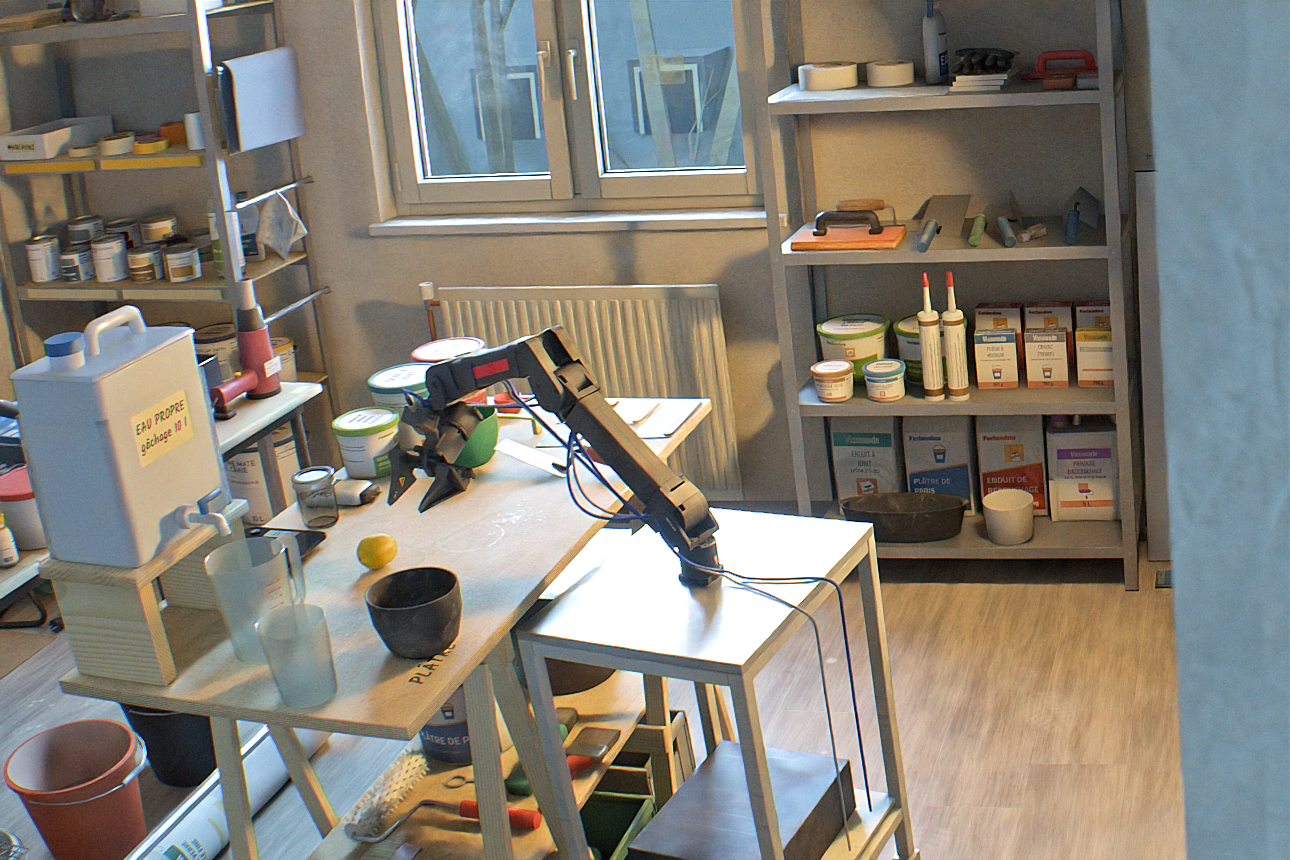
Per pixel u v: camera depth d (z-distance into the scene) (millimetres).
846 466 3803
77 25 3392
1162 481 3788
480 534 2206
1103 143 3419
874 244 3512
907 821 2457
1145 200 3756
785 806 2249
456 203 3956
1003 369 3654
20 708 2877
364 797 2257
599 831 2540
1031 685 3211
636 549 2260
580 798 2303
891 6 3712
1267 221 385
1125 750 2947
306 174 3871
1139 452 3905
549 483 2412
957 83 3465
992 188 3796
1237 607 407
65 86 3819
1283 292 389
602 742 2448
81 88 3853
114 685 1680
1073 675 3250
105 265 3559
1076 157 3771
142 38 3813
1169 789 2805
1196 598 407
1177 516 402
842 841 2313
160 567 1700
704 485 3882
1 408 2419
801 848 2195
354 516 2260
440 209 3962
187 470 1792
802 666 3299
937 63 3594
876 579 2363
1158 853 2603
